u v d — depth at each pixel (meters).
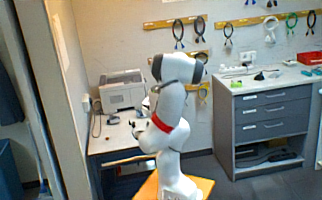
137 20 2.535
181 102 1.152
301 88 2.473
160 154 1.377
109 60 2.623
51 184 1.669
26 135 2.756
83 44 2.536
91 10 2.446
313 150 2.743
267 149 2.982
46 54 1.454
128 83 2.241
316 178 2.665
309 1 2.726
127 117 2.223
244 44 2.777
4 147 2.541
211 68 2.812
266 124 2.549
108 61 2.624
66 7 2.099
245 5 2.642
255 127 2.542
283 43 2.839
